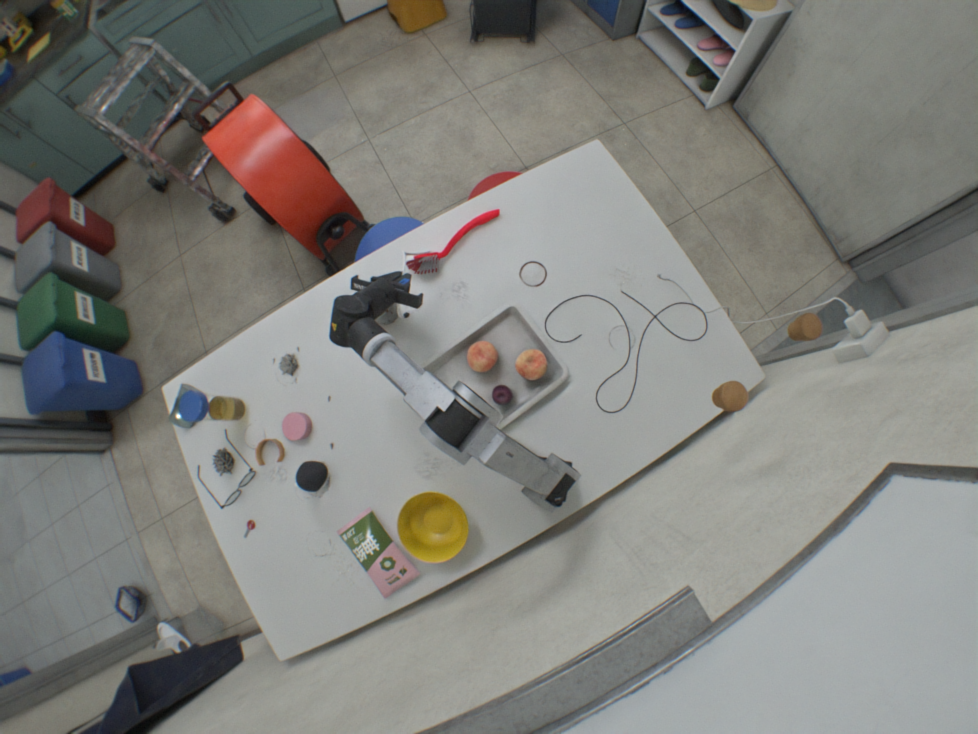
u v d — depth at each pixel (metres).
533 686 0.272
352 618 0.765
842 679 0.168
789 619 0.245
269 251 1.756
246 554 0.789
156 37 1.441
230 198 1.827
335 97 1.977
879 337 0.643
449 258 0.965
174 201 1.827
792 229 1.825
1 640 1.165
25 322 1.147
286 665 0.757
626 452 0.866
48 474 1.451
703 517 0.524
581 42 2.088
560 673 0.274
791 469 0.485
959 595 0.158
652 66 2.055
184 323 1.667
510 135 1.913
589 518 0.817
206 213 1.807
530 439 0.870
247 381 0.886
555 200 1.006
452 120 1.933
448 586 0.855
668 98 1.998
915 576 0.196
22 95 1.143
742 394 0.518
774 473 0.508
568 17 2.143
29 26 1.140
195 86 1.390
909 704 0.125
